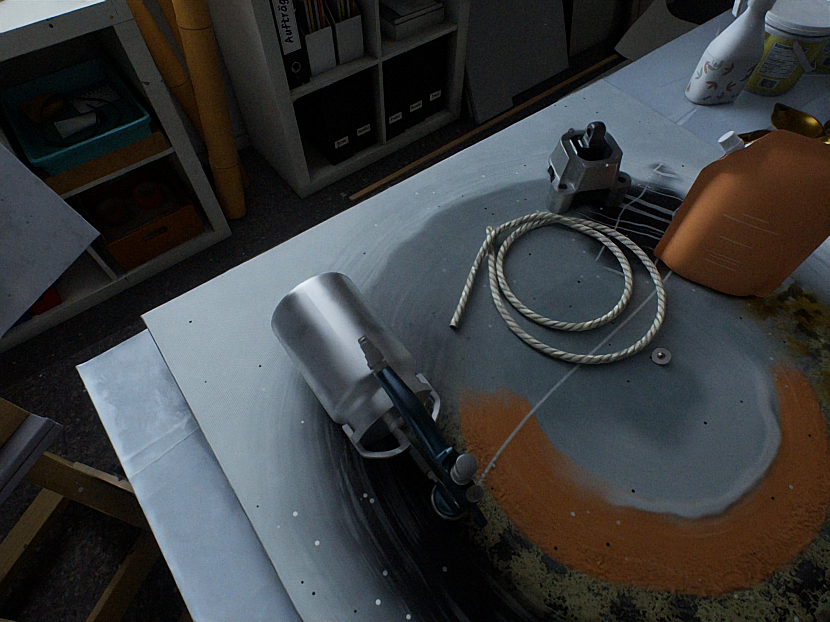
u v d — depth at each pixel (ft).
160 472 1.709
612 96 2.647
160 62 4.757
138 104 4.284
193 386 1.731
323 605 1.370
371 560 1.430
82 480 2.926
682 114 2.789
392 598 1.378
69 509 4.092
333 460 1.588
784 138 1.479
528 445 1.609
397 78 5.792
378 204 2.211
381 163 6.402
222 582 1.526
